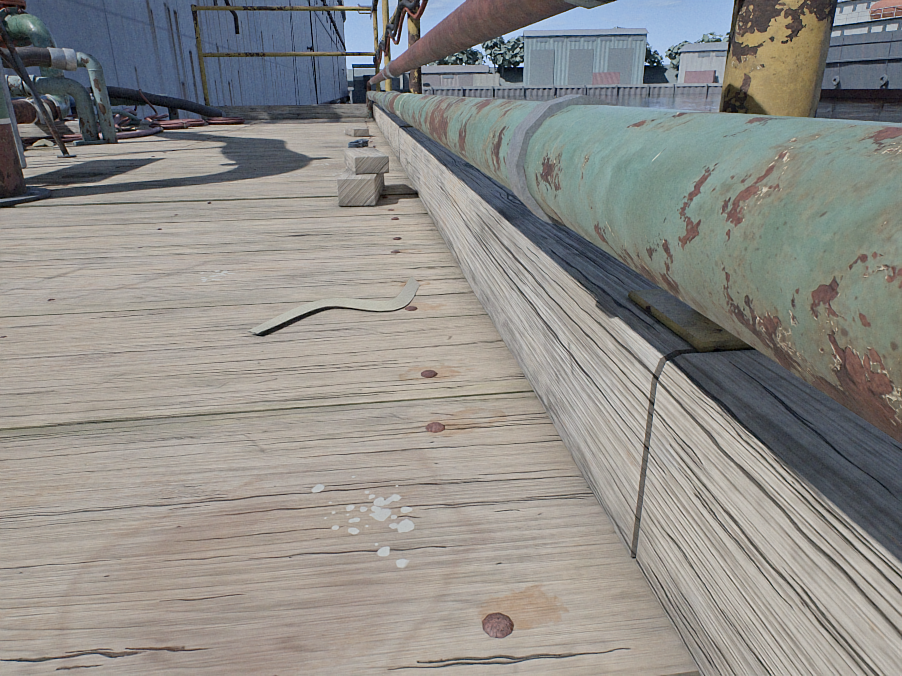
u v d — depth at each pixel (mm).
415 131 2124
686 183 166
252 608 351
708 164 162
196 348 710
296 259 1081
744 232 139
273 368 656
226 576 375
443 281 948
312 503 440
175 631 337
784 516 235
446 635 333
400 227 1330
